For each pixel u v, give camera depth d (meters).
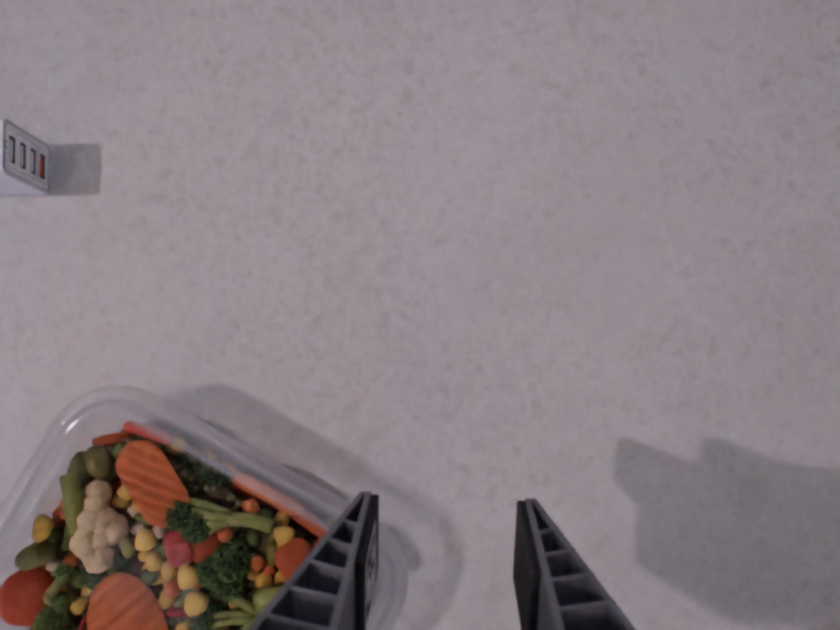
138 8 0.371
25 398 0.355
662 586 0.367
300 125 0.372
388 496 0.362
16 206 0.361
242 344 0.363
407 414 0.365
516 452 0.367
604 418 0.371
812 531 0.373
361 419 0.364
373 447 0.363
